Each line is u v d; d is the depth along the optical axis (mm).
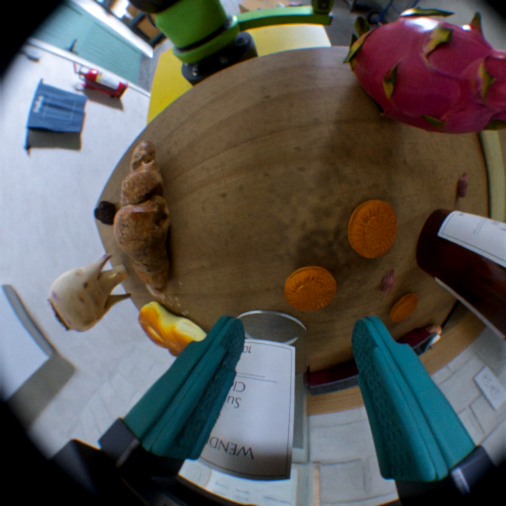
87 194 301
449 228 54
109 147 395
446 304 116
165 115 72
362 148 75
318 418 148
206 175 92
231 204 98
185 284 133
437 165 63
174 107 69
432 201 76
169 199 101
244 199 96
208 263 118
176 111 71
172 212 105
